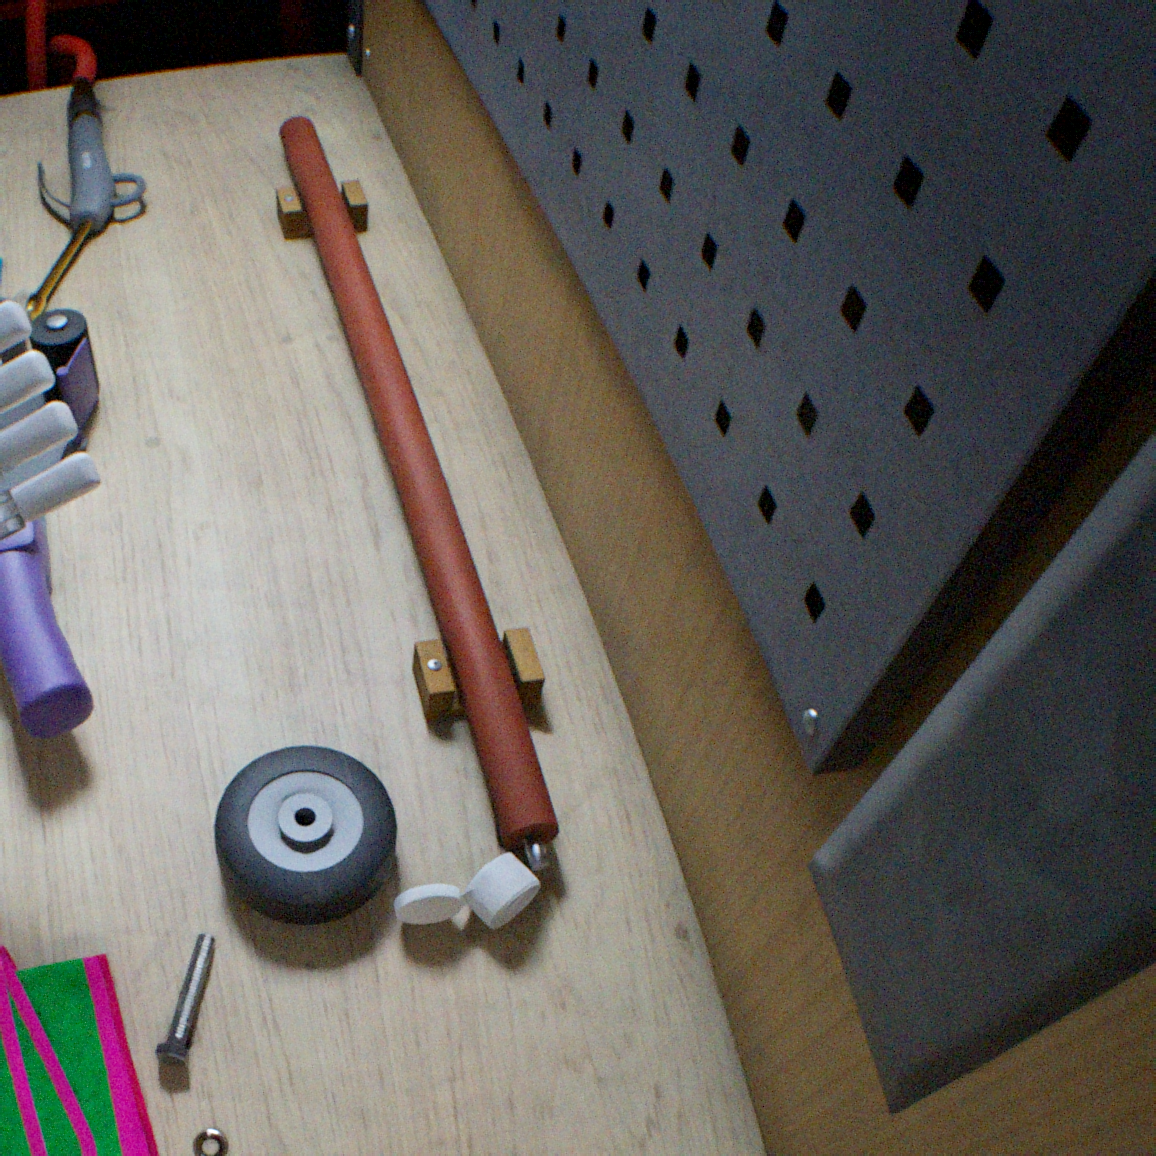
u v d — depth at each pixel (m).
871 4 0.207
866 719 0.307
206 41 1.475
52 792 0.516
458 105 0.546
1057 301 0.186
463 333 0.623
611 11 0.324
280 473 0.582
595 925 0.493
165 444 0.591
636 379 0.393
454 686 0.527
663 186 0.359
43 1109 0.449
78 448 0.585
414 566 0.559
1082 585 0.158
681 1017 0.478
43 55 0.727
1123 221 0.164
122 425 0.597
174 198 0.675
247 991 0.483
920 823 0.219
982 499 0.226
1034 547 0.233
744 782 0.419
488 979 0.485
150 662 0.540
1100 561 0.153
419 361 0.613
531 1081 0.469
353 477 0.581
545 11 0.374
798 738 0.340
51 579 0.545
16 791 0.517
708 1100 0.466
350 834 0.478
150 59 2.224
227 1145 0.460
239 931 0.492
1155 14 0.141
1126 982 0.231
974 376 0.217
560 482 0.546
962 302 0.213
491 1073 0.471
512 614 0.549
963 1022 0.215
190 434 0.593
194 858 0.504
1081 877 0.173
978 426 0.220
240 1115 0.465
